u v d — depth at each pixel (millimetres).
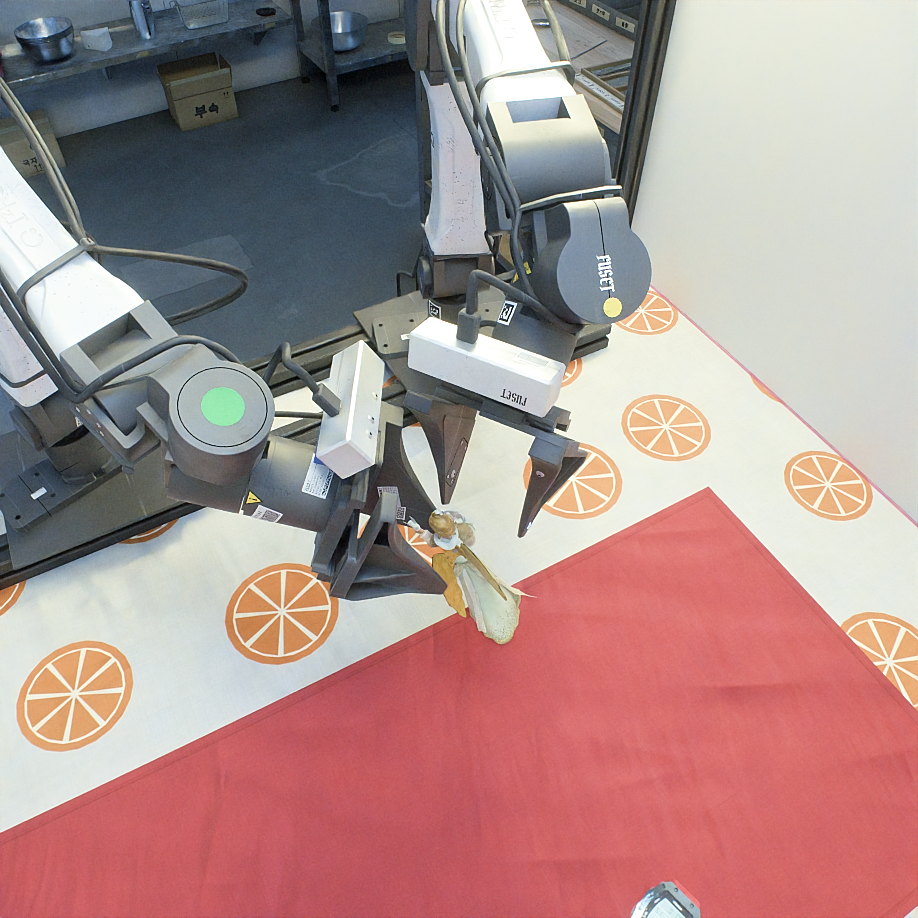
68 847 602
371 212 2832
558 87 485
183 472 435
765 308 909
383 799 633
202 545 797
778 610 751
